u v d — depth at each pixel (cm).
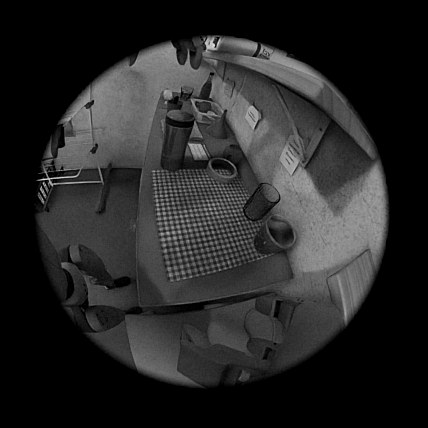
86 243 99.6
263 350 11.8
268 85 39.8
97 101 82.3
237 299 68.6
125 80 77.0
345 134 20.1
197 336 8.6
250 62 13.9
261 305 15.1
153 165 45.7
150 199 38.9
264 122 48.4
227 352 6.6
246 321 37.1
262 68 12.1
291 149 37.3
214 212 42.4
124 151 135.3
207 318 35.6
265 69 11.7
